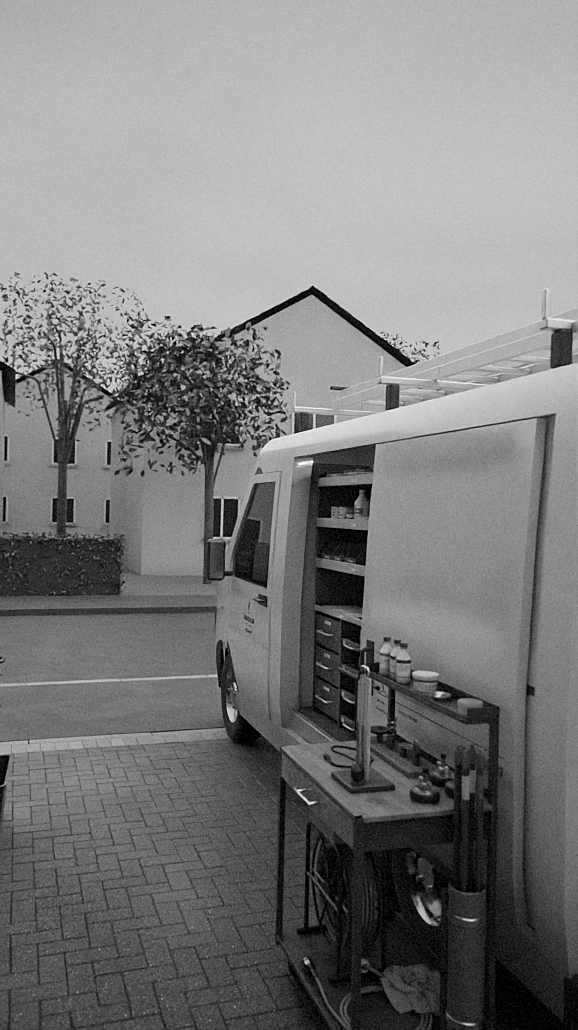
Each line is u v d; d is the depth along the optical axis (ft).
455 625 10.067
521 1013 9.983
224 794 17.132
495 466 9.520
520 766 8.781
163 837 14.866
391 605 11.782
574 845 7.980
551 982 8.279
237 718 20.367
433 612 10.608
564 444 8.322
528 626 8.801
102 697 25.474
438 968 9.846
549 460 8.825
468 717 8.616
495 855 8.731
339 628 15.320
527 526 8.789
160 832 15.085
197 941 11.368
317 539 16.506
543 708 8.298
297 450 16.364
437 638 10.415
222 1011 9.838
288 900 12.600
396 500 11.901
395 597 11.679
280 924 10.614
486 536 9.554
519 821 8.781
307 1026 9.603
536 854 8.371
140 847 14.408
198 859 13.982
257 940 11.430
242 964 10.836
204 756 19.695
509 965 9.018
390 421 12.394
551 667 8.222
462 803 8.302
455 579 10.145
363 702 9.259
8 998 10.047
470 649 9.662
